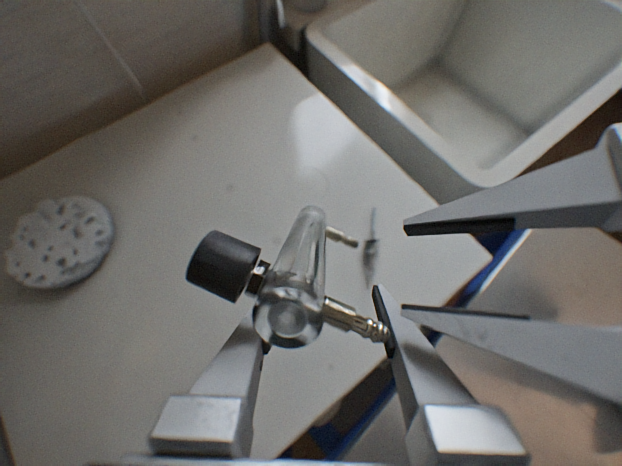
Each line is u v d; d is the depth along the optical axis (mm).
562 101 648
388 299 106
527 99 705
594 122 1474
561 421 307
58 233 339
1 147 423
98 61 416
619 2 508
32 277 318
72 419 283
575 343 56
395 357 88
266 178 387
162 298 327
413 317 78
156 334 313
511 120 766
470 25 714
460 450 58
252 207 370
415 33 680
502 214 74
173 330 314
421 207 368
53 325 317
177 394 69
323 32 500
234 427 62
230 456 61
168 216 367
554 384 321
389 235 354
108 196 379
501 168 377
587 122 1474
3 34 334
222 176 389
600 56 555
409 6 591
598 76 573
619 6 503
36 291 332
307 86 451
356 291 328
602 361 53
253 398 79
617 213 64
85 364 302
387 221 361
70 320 319
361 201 372
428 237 352
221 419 63
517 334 62
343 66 453
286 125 421
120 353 306
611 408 311
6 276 339
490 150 740
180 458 60
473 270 336
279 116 428
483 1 661
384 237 353
